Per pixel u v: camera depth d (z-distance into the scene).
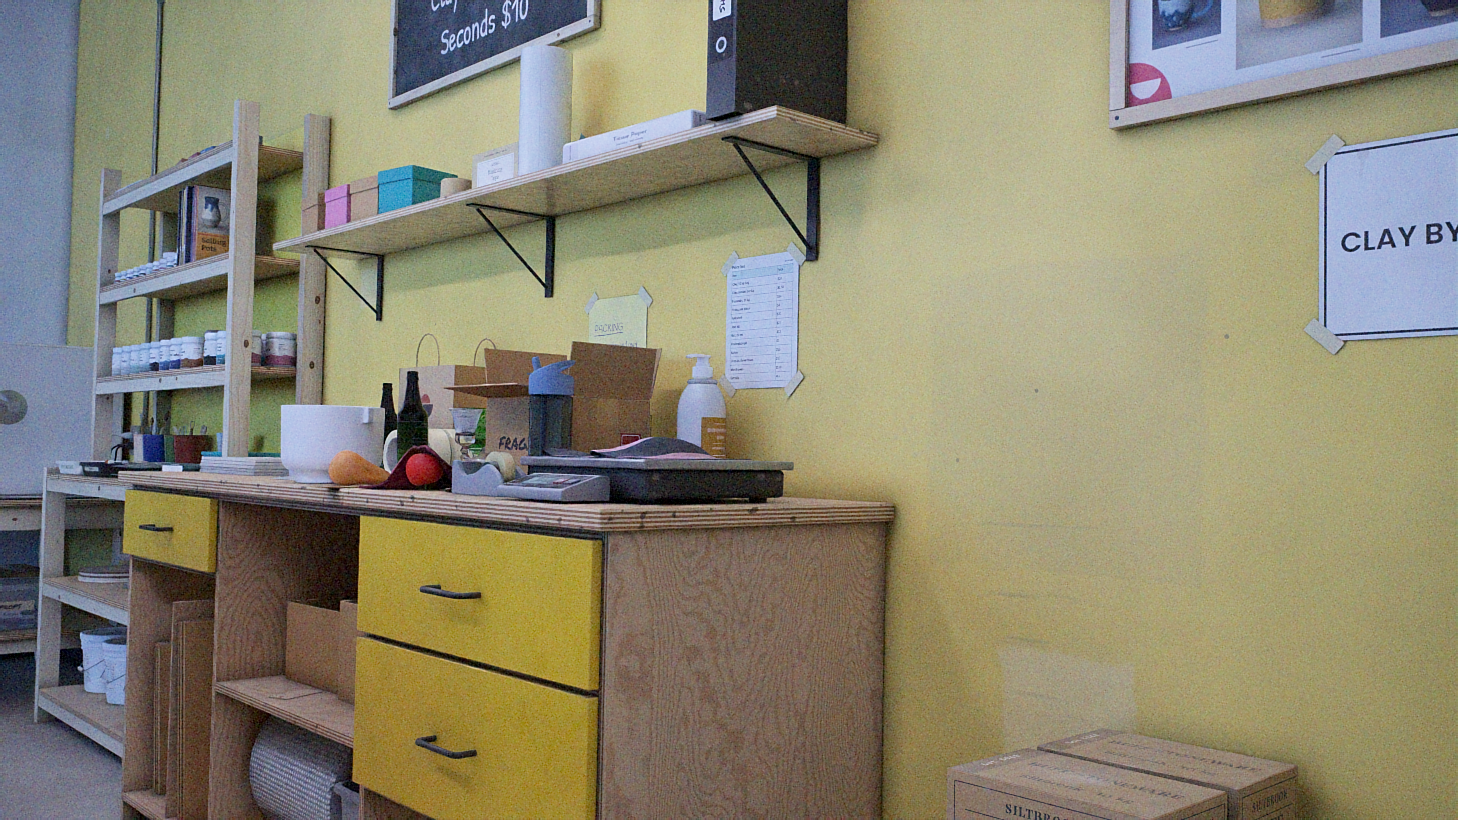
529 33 2.895
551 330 2.799
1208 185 1.665
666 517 1.709
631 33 2.621
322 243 3.236
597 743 1.665
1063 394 1.817
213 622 2.945
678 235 2.481
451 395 2.748
